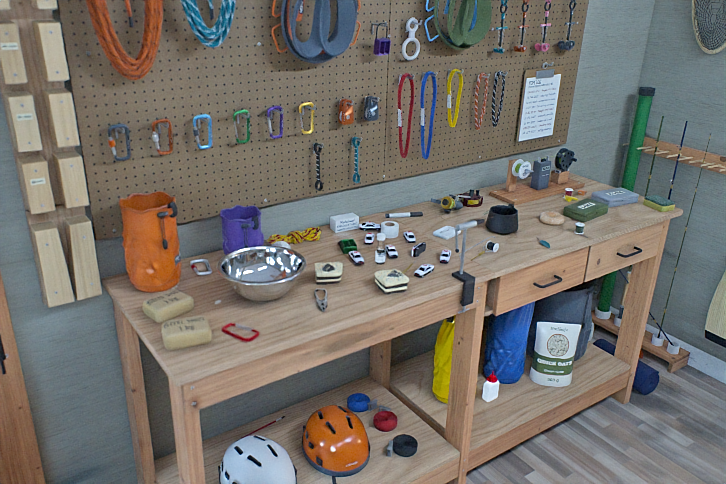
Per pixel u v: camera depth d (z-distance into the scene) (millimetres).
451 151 2523
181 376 1487
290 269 1876
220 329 1670
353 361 2649
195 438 1606
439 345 2470
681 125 2971
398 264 2036
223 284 1889
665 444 2668
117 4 1677
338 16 2014
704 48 2796
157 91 1807
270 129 2006
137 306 1765
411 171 2441
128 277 1915
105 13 1595
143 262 1788
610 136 3117
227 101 1932
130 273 1828
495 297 2089
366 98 2177
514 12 2461
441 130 2456
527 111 2670
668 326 3240
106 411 2087
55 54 1577
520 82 2609
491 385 2530
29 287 1818
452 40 2202
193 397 1537
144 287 1817
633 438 2694
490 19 2252
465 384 2193
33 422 1962
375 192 2408
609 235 2301
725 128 2820
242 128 1989
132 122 1797
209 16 1818
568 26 2586
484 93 2489
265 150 2060
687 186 3008
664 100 3010
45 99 1642
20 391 1867
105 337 1997
